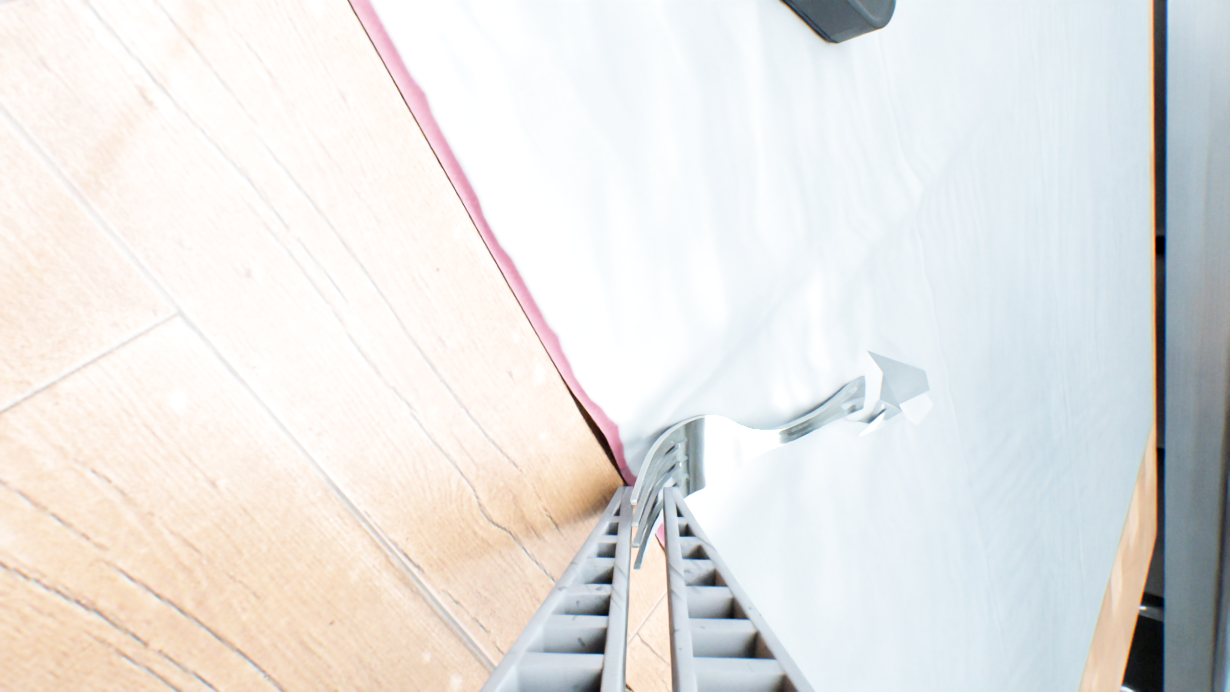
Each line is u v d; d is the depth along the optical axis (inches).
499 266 5.54
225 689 4.34
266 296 4.33
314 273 4.53
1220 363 37.70
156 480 3.98
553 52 5.76
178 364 4.01
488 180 5.40
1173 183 33.87
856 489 10.60
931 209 11.93
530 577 6.08
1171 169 33.56
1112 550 29.58
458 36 5.11
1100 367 24.26
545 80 5.72
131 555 3.92
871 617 11.51
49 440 3.62
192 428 4.09
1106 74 21.12
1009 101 14.51
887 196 10.42
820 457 9.68
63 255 3.60
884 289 10.83
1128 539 33.05
